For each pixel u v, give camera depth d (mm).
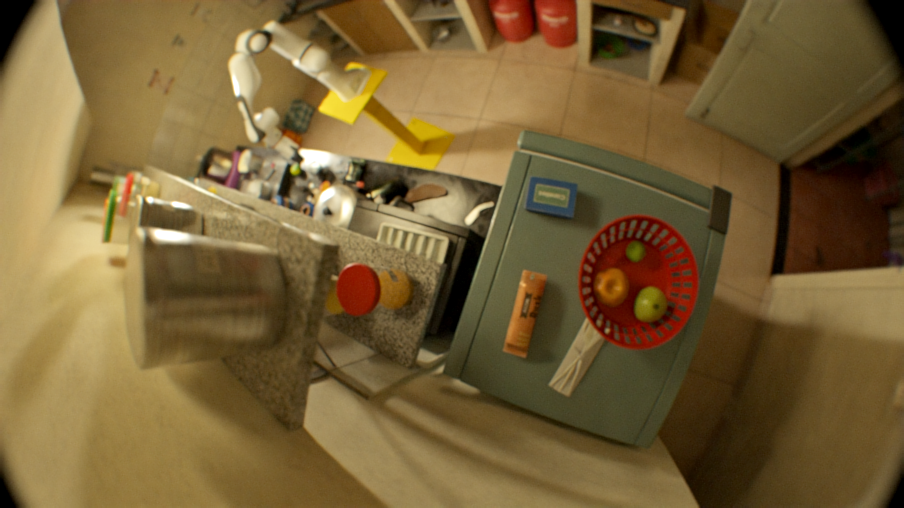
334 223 1143
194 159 1840
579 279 493
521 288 568
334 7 1686
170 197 566
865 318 343
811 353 677
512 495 346
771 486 572
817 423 472
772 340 1053
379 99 2371
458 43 2093
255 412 335
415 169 1236
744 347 1295
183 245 219
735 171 1354
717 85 1026
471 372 639
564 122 1816
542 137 611
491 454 444
